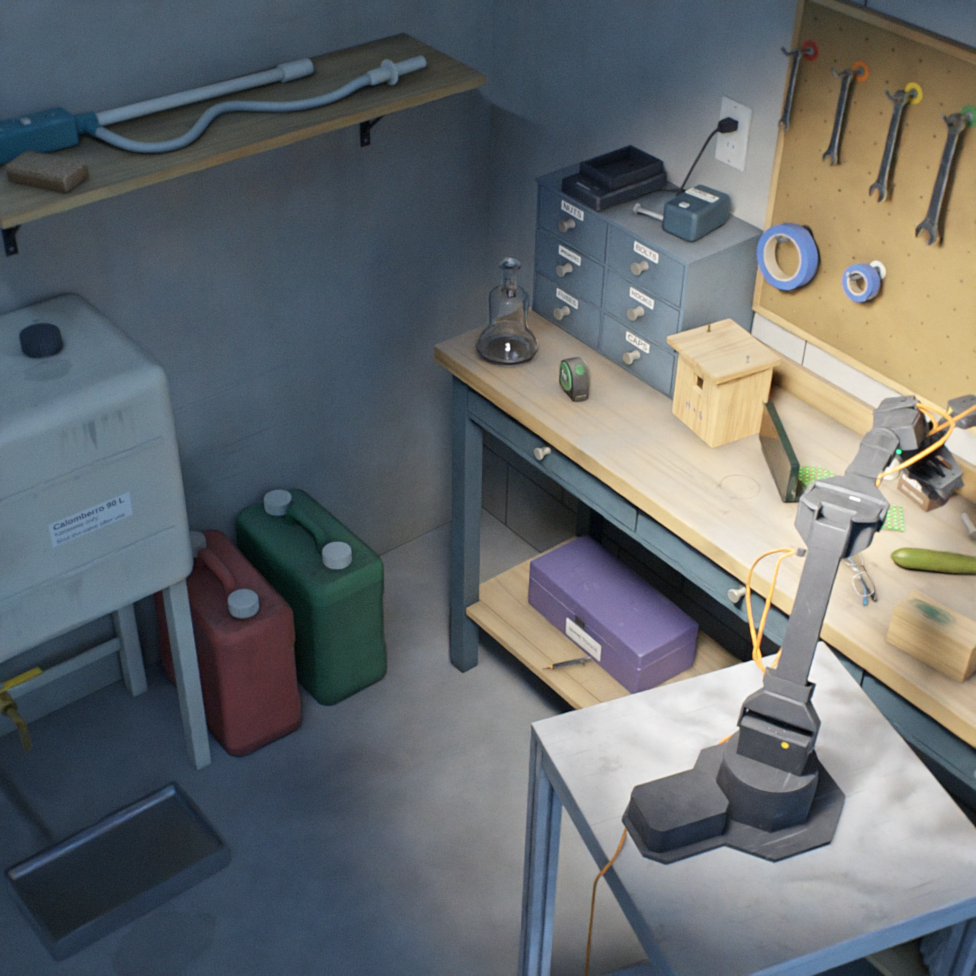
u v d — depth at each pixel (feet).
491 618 10.649
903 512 8.288
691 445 8.727
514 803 10.175
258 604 9.901
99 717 10.689
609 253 9.006
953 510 8.314
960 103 7.414
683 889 6.328
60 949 9.036
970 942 6.627
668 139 9.242
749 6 8.332
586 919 9.454
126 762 10.366
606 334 9.331
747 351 8.557
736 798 6.513
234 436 10.510
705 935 6.151
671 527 8.276
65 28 8.217
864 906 6.285
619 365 9.354
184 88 8.876
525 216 10.683
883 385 8.637
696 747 6.960
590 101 9.670
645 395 9.120
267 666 10.090
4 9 7.948
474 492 10.136
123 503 8.604
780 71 8.338
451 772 10.375
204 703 10.418
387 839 9.906
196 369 9.994
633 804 6.496
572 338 9.606
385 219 10.399
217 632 9.776
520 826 10.021
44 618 8.659
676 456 8.639
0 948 9.172
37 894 9.340
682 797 6.493
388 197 10.317
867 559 7.963
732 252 8.707
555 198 9.207
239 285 9.872
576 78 9.690
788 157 8.428
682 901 6.280
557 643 10.467
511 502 12.288
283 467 10.970
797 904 6.284
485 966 9.165
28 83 8.239
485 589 10.890
